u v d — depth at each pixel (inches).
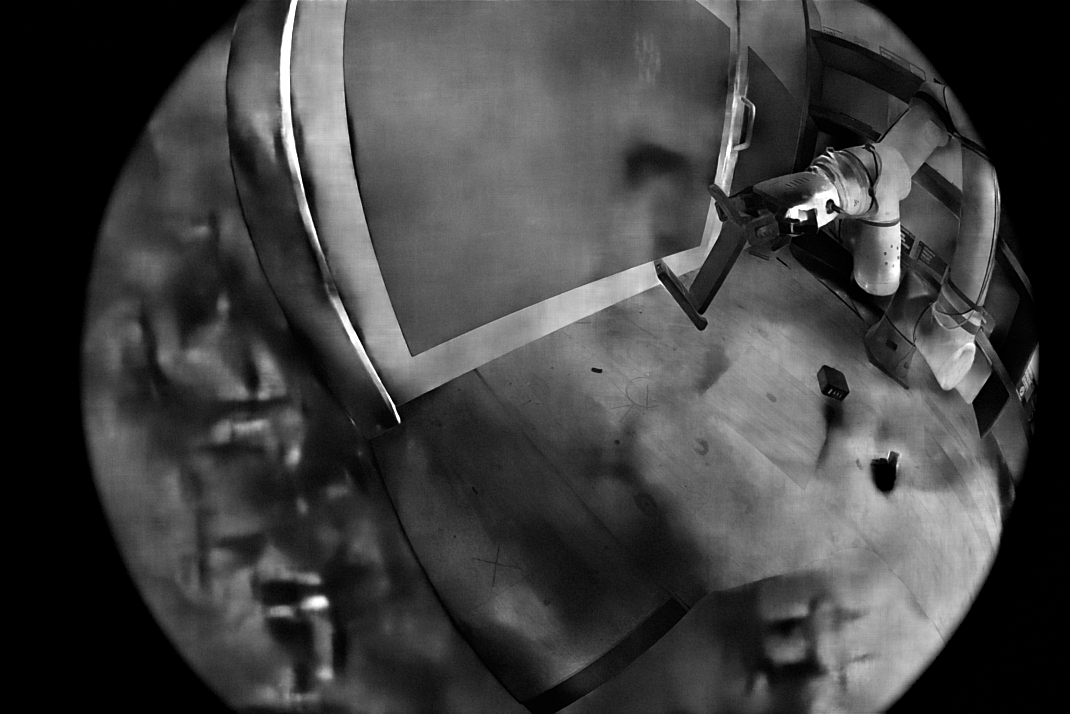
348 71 5.25
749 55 14.10
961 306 6.95
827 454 14.02
